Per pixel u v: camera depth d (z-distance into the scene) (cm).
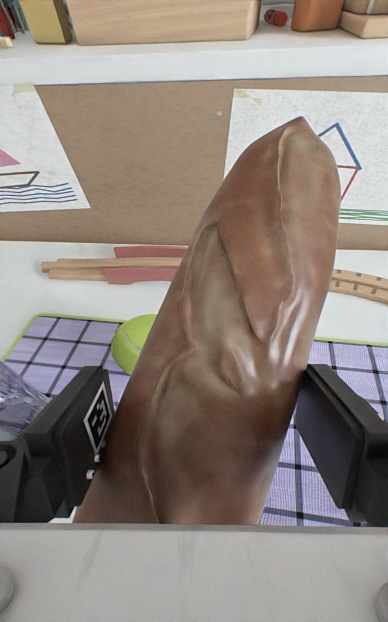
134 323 23.9
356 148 30.7
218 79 27.0
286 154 9.5
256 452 8.4
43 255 41.8
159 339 9.4
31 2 31.4
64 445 7.1
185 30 29.3
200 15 28.3
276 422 8.7
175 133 31.1
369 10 27.8
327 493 20.7
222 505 8.3
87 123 31.1
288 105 28.1
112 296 35.5
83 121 31.0
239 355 8.6
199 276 9.6
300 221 9.2
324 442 8.4
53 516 6.9
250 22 28.3
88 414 8.5
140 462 8.4
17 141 33.4
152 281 37.1
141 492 8.2
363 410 7.2
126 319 32.9
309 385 9.4
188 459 8.2
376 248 41.2
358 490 7.0
